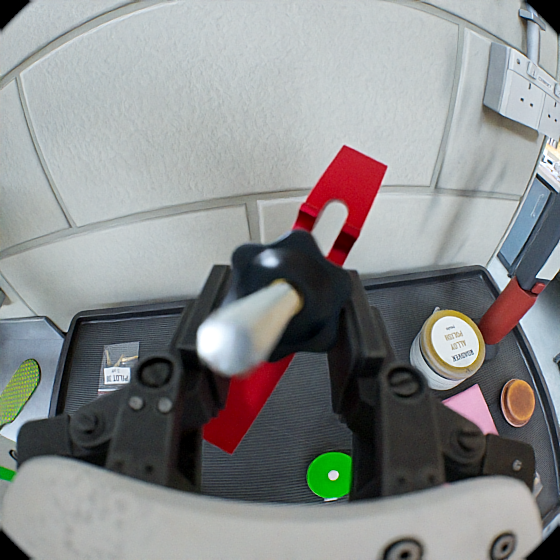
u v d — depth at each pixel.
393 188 0.295
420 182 0.287
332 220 0.321
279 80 0.193
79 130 0.187
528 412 0.204
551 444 0.173
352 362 0.060
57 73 0.133
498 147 0.243
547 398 0.212
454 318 0.274
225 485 0.214
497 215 0.336
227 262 0.351
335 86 0.200
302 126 0.229
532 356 0.258
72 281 0.333
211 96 0.196
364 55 0.176
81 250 0.296
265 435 0.251
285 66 0.183
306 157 0.255
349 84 0.199
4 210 0.217
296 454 0.236
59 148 0.192
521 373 0.258
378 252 0.372
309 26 0.154
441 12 0.127
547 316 1.357
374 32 0.157
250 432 0.253
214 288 0.077
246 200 0.289
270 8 0.139
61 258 0.298
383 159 0.262
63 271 0.316
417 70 0.183
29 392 0.335
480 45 0.144
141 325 0.342
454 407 0.242
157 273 0.348
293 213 0.307
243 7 0.136
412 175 0.279
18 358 0.384
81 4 0.087
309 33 0.160
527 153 0.244
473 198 0.309
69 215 0.258
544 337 1.252
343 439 0.244
